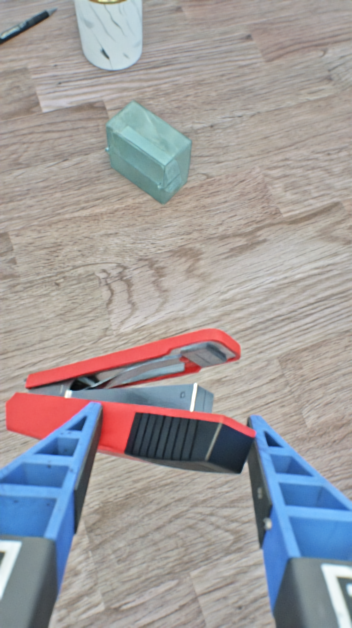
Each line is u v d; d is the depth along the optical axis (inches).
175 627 15.56
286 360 19.15
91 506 16.69
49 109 23.03
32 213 20.86
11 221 20.65
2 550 4.11
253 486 5.90
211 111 23.68
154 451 5.89
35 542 4.22
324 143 23.40
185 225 21.16
